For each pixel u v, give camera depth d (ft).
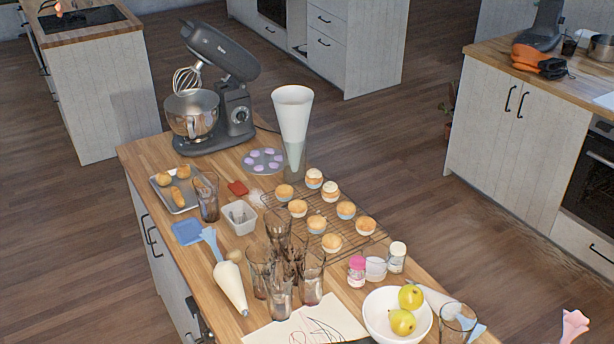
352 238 5.490
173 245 5.450
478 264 9.234
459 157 10.780
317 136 12.855
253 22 18.056
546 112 8.591
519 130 9.196
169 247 5.429
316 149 12.376
